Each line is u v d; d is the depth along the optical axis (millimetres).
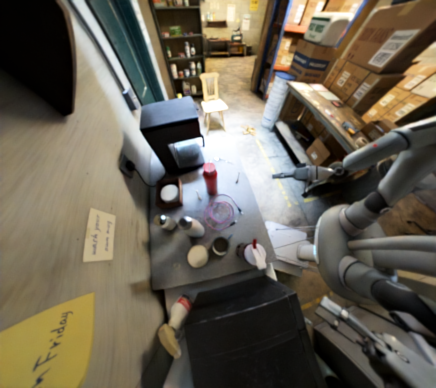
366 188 1305
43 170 189
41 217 175
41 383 143
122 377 229
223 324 282
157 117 452
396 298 267
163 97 1387
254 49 4598
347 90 1234
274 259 539
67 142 245
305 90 1355
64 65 168
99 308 236
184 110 471
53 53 156
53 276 172
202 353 249
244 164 1895
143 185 626
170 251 549
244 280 550
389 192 358
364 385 613
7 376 128
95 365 192
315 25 1041
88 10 345
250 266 527
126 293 339
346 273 429
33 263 153
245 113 2497
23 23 137
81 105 289
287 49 1875
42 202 181
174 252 548
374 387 570
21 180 157
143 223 553
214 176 509
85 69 302
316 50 1137
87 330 195
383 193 388
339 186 1756
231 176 728
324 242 535
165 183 668
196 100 2719
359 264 413
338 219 568
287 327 274
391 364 135
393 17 838
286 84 1488
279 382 221
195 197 668
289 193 1689
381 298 291
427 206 1615
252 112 2522
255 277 555
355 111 1295
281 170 1859
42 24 139
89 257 255
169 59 1928
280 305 300
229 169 750
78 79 278
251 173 1824
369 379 580
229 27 3764
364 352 165
